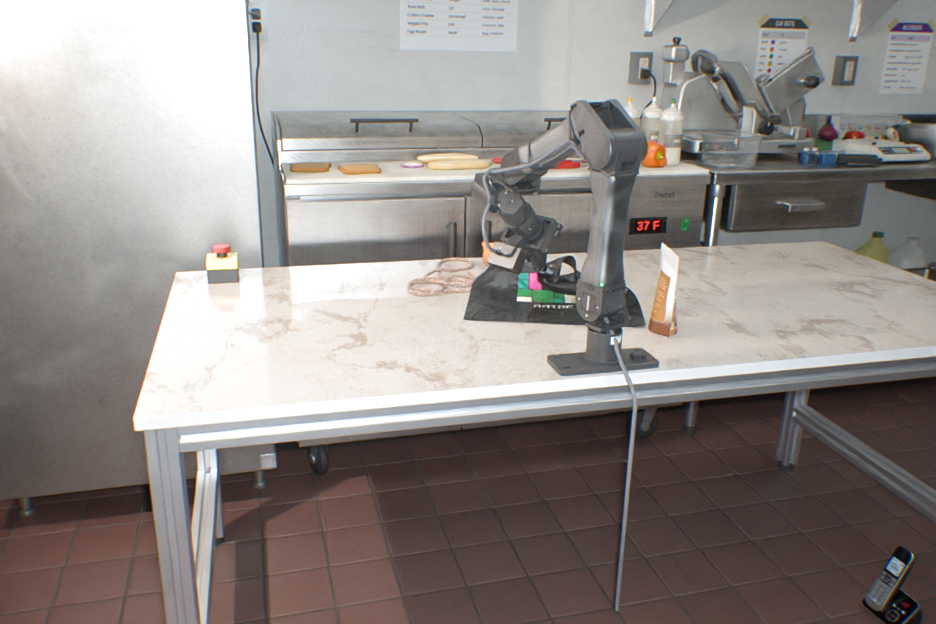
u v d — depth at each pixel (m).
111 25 1.808
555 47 2.926
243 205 2.006
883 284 1.953
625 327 1.620
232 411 1.231
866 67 3.297
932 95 3.424
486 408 1.367
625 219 1.350
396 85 2.817
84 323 1.991
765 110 2.633
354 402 1.278
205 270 2.030
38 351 1.982
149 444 1.223
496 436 2.712
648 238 2.402
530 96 2.957
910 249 3.398
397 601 1.911
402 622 1.843
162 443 1.239
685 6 3.010
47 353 1.989
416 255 2.195
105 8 1.794
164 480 1.259
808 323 1.667
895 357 1.539
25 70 1.790
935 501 1.961
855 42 3.246
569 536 2.176
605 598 1.937
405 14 2.751
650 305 1.758
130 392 2.074
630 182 1.324
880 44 3.281
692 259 2.138
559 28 2.909
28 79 1.797
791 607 1.921
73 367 2.016
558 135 1.386
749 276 1.994
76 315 1.980
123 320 2.014
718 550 2.130
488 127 2.505
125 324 2.018
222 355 1.434
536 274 1.849
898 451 2.673
